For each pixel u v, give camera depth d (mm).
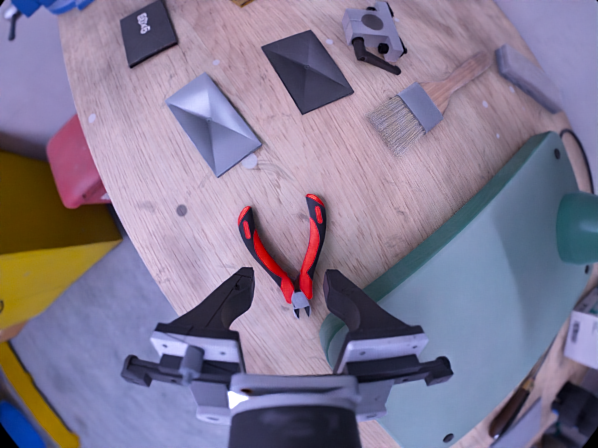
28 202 517
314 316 211
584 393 197
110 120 196
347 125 218
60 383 914
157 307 1018
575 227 173
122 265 1006
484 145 235
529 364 194
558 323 201
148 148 200
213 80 207
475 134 234
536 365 242
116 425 948
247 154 204
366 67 222
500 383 189
